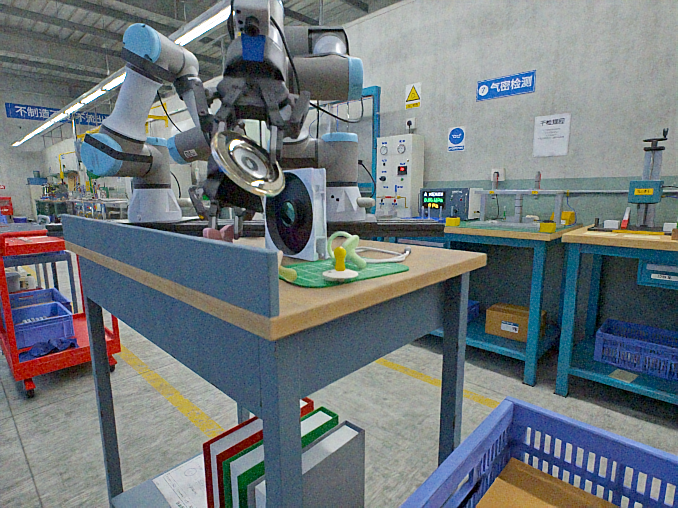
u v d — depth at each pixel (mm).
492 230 2128
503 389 2084
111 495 979
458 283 649
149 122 6802
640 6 2102
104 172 811
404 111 3219
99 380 928
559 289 2565
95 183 9621
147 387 2140
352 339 499
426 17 2976
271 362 378
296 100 445
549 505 499
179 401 1995
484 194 2433
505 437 570
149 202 940
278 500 402
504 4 2577
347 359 497
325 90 596
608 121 2265
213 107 5333
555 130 2459
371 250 699
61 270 5316
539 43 2463
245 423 784
